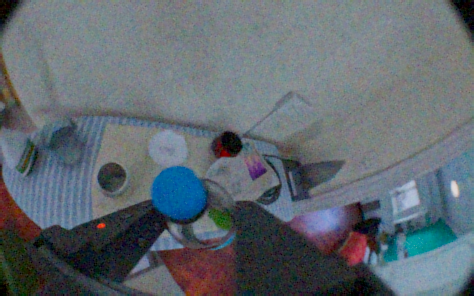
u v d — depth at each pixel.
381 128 0.479
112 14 0.134
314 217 2.144
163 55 0.258
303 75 0.369
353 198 0.563
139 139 0.358
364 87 0.414
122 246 0.055
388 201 3.150
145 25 0.183
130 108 0.372
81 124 0.268
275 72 0.354
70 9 0.072
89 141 0.273
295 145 0.852
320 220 2.216
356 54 0.284
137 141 0.353
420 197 2.203
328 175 0.508
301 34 0.249
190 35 0.231
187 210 0.063
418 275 0.309
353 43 0.252
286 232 0.062
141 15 0.162
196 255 1.043
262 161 0.586
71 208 0.195
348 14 0.180
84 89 0.250
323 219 2.285
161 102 0.386
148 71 0.283
